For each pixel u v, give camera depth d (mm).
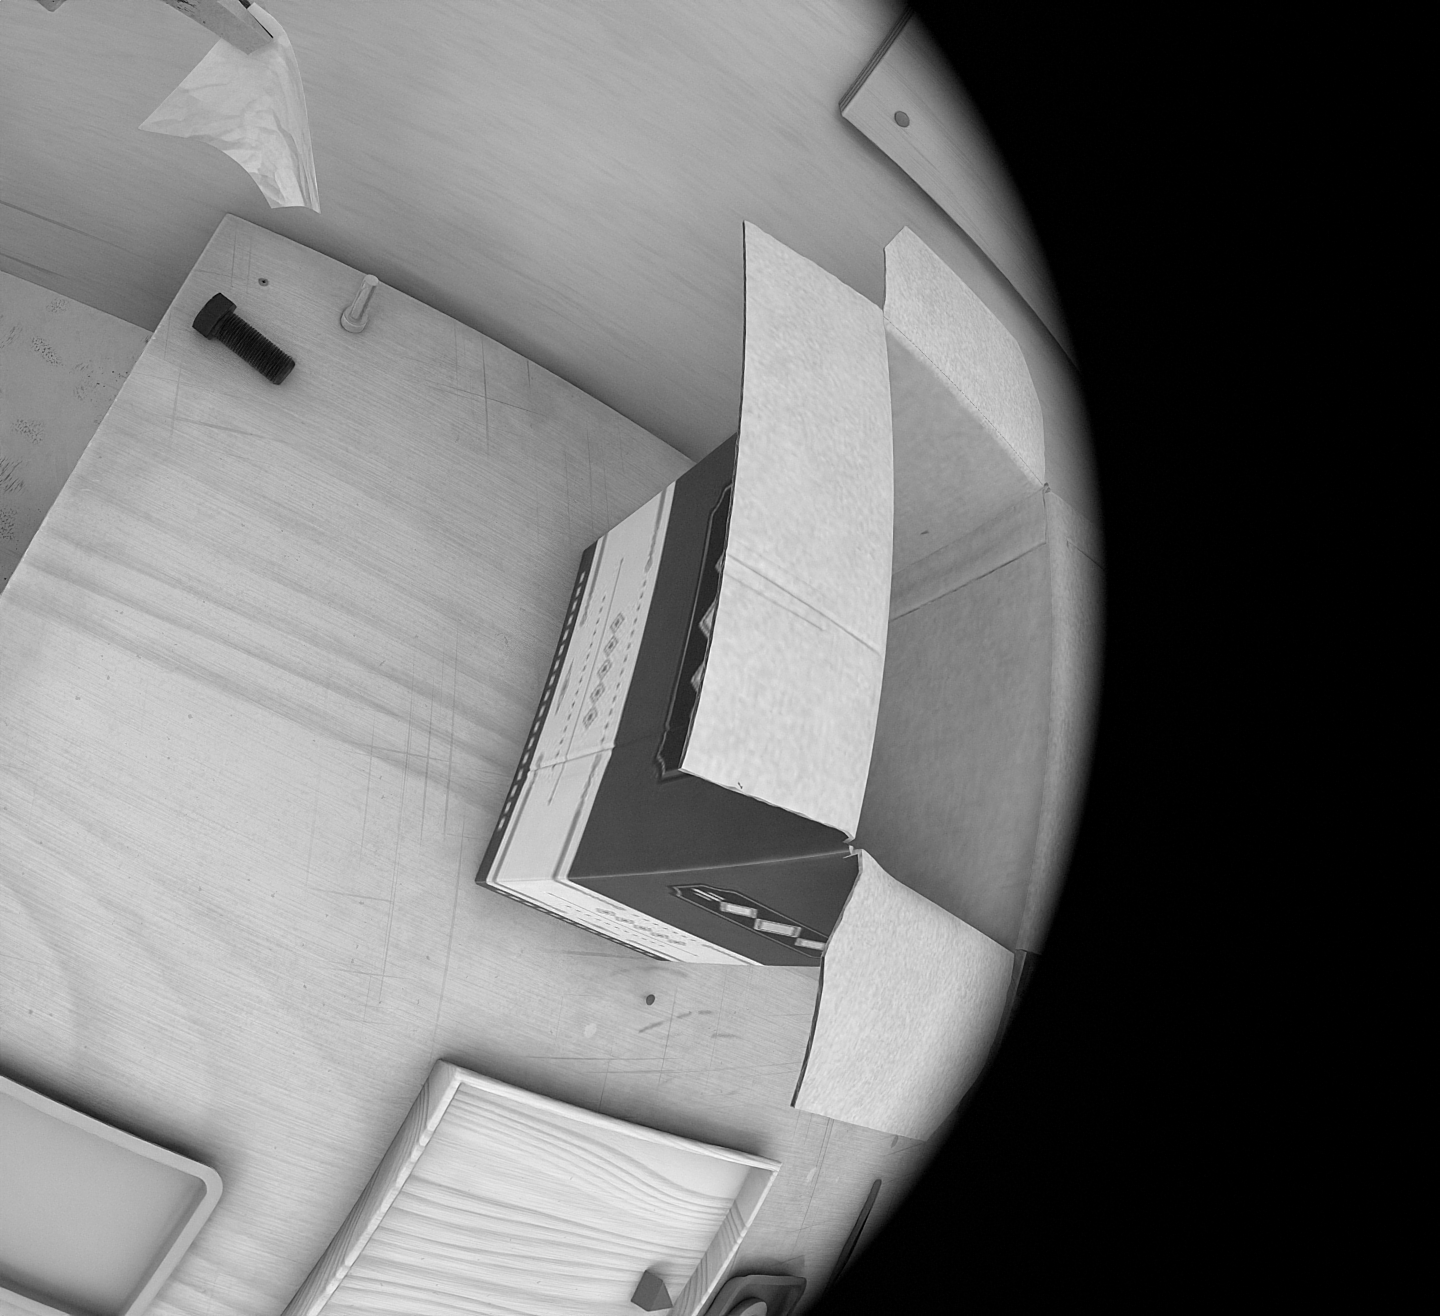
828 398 253
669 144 412
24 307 674
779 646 226
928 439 301
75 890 517
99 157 698
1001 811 238
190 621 565
